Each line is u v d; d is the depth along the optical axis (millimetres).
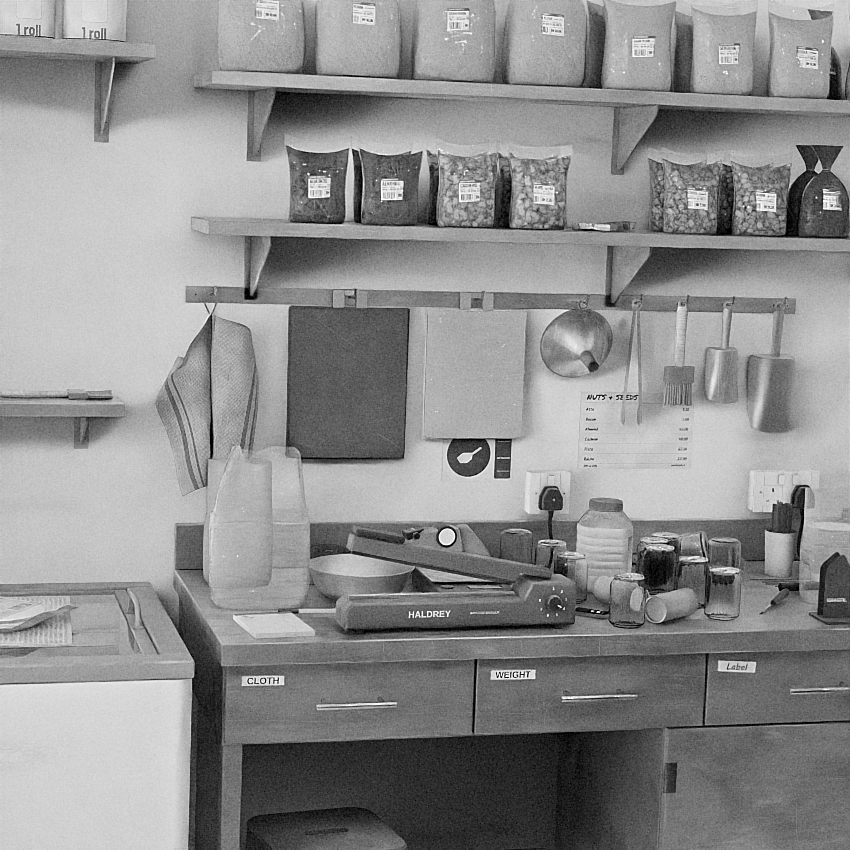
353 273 3950
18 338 3804
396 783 4117
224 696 3392
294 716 3415
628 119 3990
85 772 3275
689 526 4179
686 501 4194
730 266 4148
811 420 4241
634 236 3833
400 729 3466
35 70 3745
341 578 3631
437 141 3956
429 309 3981
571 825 4108
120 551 3908
